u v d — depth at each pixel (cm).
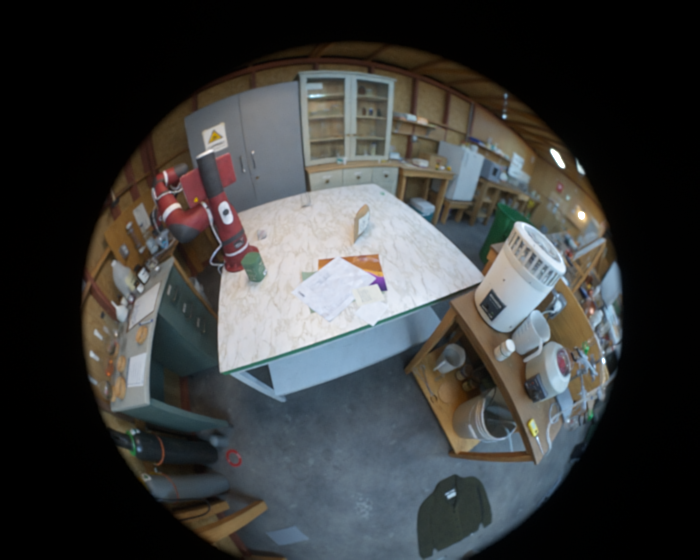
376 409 116.0
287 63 43.8
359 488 84.3
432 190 233.3
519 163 214.2
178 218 49.7
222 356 58.9
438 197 212.4
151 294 60.9
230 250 75.8
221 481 69.3
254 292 75.7
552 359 35.5
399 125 142.1
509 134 148.8
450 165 178.0
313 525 64.4
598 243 26.1
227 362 57.8
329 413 114.3
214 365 116.0
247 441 97.8
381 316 69.6
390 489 83.1
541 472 57.3
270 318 68.6
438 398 106.7
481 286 60.5
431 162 169.5
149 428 50.2
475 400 82.4
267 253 90.3
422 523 62.1
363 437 105.3
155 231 67.3
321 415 113.3
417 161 158.1
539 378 37.9
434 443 100.1
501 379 48.0
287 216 112.6
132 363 39.5
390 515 70.2
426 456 95.3
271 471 87.5
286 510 70.1
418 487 82.1
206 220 60.4
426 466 91.0
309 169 134.1
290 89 61.5
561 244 107.7
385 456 97.4
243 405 112.7
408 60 49.9
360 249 91.0
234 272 82.9
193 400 108.0
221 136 72.1
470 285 79.7
